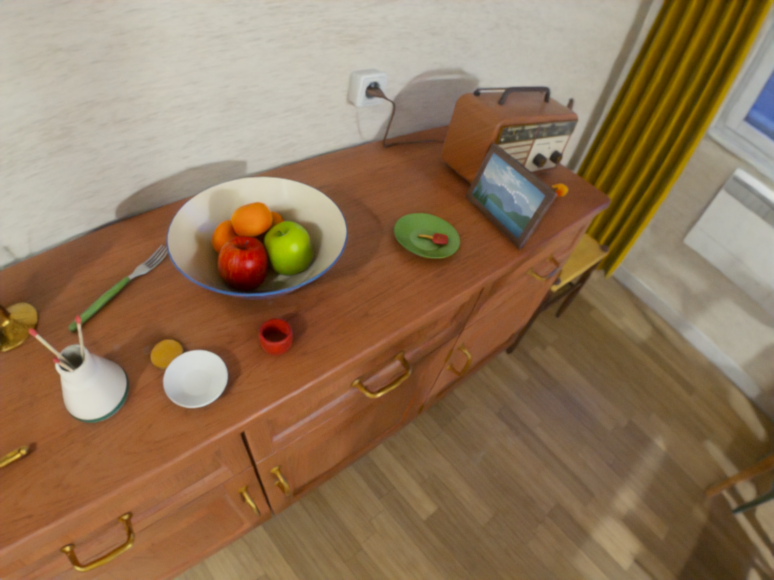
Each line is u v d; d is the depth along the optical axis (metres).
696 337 1.911
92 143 0.570
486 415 1.516
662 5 1.289
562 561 1.171
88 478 0.398
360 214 0.784
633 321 1.984
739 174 1.409
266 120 0.772
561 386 1.650
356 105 0.851
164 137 0.653
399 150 0.975
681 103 1.414
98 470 0.407
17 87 0.434
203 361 0.518
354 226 0.758
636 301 2.095
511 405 1.559
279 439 0.639
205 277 0.579
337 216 0.647
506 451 1.426
